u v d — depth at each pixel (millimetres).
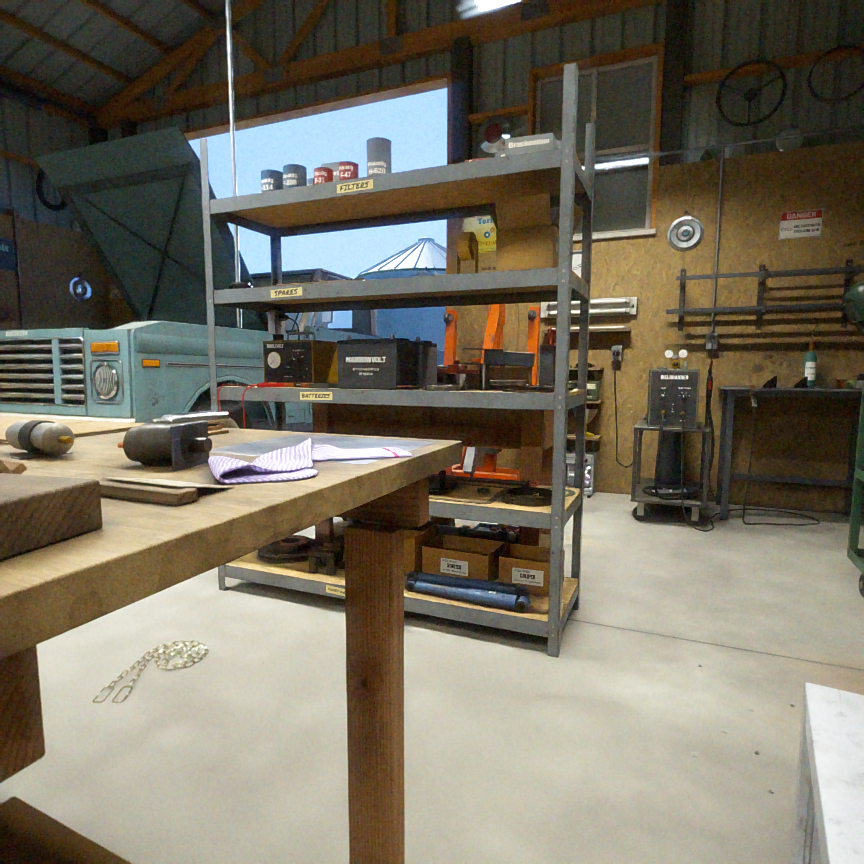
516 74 4589
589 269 2168
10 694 340
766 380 4008
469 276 1925
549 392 1933
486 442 2507
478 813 1263
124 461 738
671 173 4105
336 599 2429
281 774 1383
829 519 3744
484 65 4682
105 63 5821
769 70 3898
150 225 4368
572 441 4589
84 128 6296
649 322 4268
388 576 870
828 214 3767
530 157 1805
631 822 1239
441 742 1502
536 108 4511
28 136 5782
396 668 893
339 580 2323
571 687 1763
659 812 1267
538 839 1194
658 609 2337
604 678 1815
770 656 1957
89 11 5201
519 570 2199
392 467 722
